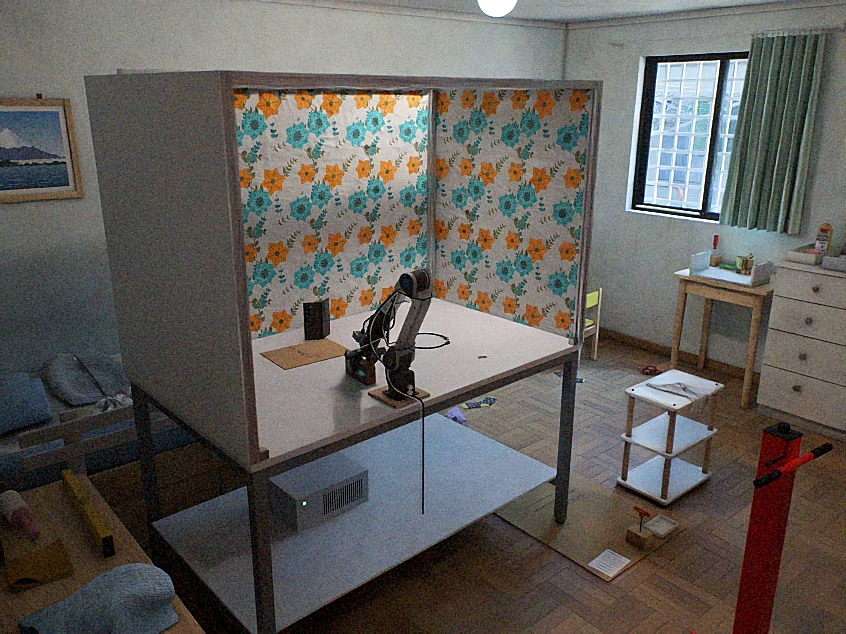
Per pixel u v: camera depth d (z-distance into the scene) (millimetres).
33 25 3088
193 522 2707
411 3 4089
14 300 3282
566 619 2543
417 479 3009
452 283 3373
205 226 1812
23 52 3087
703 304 4813
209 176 1740
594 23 5041
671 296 4987
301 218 2909
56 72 3183
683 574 2786
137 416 2580
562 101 2712
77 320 3479
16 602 1491
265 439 2051
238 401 1870
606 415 4154
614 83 5020
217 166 1698
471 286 3280
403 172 3218
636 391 3249
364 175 3075
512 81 2252
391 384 2289
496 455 3211
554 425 4025
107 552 1627
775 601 2645
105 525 1665
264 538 2007
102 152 2266
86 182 3363
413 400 2292
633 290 5217
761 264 4090
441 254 3392
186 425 2231
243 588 2348
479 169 3100
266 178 2762
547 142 2801
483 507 2807
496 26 4798
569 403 2915
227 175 1677
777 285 3933
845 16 3876
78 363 3324
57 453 2548
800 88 3966
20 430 2757
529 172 2897
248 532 2645
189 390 2113
